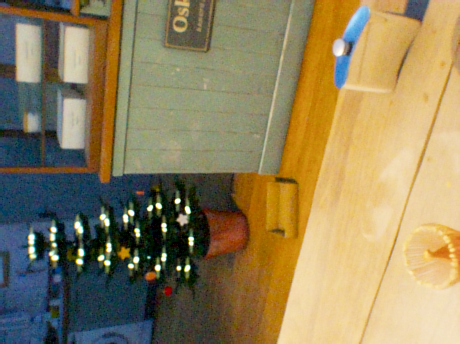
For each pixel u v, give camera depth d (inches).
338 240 26.32
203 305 128.04
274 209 89.90
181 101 76.20
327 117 76.00
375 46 20.66
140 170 77.96
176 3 69.11
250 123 83.64
